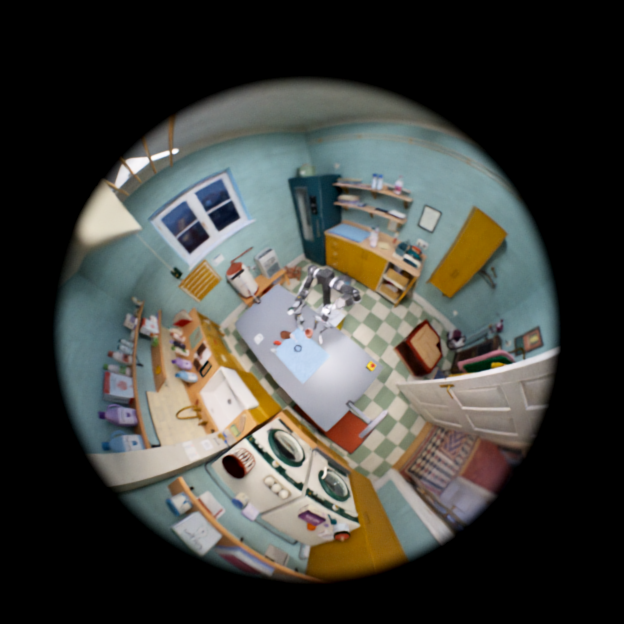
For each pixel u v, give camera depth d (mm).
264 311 1557
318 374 1180
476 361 652
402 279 1579
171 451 305
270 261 1976
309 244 2366
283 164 981
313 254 2554
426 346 1316
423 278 1632
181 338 1362
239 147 467
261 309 1577
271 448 764
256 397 1373
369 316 2106
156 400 601
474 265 637
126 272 514
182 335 1466
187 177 430
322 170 1195
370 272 1939
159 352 827
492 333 711
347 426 1495
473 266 657
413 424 1283
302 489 544
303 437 1288
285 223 1928
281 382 1197
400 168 565
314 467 845
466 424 487
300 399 1109
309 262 2856
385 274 1818
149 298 954
